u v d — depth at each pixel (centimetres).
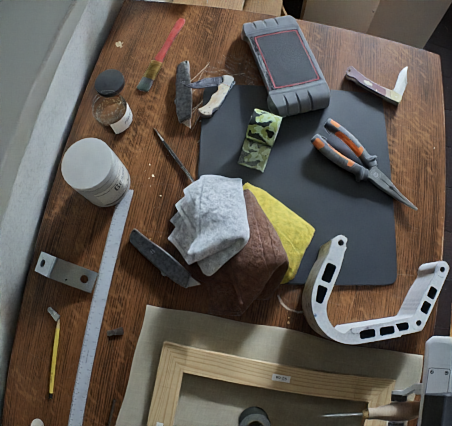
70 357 61.4
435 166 68.9
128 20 78.3
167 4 79.2
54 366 60.5
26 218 66.5
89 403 59.4
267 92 72.5
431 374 40.2
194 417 58.7
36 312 63.3
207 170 68.7
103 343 62.0
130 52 76.0
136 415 58.9
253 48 71.2
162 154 70.1
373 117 71.0
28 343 61.9
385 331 57.5
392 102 70.7
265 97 72.2
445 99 170.9
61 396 59.6
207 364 59.2
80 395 59.6
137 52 75.9
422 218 66.4
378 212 66.4
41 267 63.8
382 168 68.4
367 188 67.5
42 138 66.8
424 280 60.1
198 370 59.0
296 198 67.2
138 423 58.5
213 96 70.6
